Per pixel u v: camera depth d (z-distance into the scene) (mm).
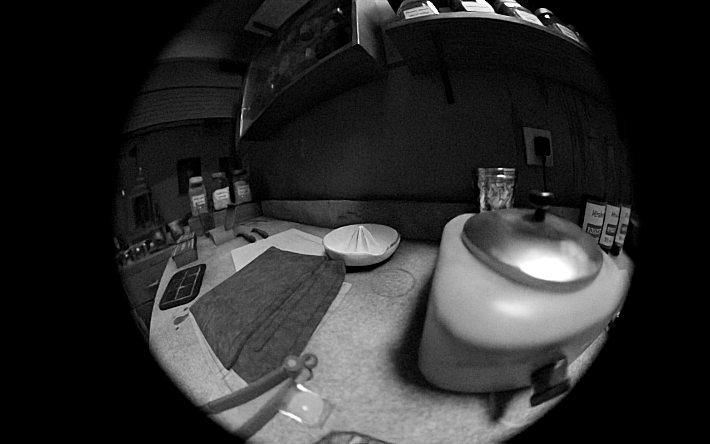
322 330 128
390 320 142
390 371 81
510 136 223
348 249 283
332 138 437
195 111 515
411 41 161
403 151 351
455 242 103
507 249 62
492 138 247
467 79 230
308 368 76
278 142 585
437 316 56
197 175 2157
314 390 57
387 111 342
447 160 309
